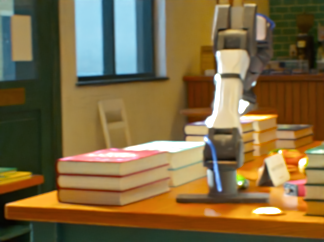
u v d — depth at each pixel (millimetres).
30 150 5422
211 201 1985
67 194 2020
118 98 6444
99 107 5909
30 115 5431
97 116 6163
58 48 5657
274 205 1938
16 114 5294
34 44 5475
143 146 2383
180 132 7466
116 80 6372
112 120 6364
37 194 4189
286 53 9497
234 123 2016
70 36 5822
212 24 8098
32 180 4107
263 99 7269
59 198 2029
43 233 2030
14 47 5279
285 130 3110
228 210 1886
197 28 7777
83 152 5993
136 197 2029
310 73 7129
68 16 5796
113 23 6550
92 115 6099
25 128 5370
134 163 2018
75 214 1951
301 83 7137
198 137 2640
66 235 2036
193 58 7703
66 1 5772
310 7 9362
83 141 5991
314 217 1787
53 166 5649
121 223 1908
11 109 5226
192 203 1985
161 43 7178
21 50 5346
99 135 6192
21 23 5343
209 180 2002
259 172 2436
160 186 2139
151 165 2093
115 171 1960
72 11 5842
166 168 2168
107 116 6295
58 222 2027
